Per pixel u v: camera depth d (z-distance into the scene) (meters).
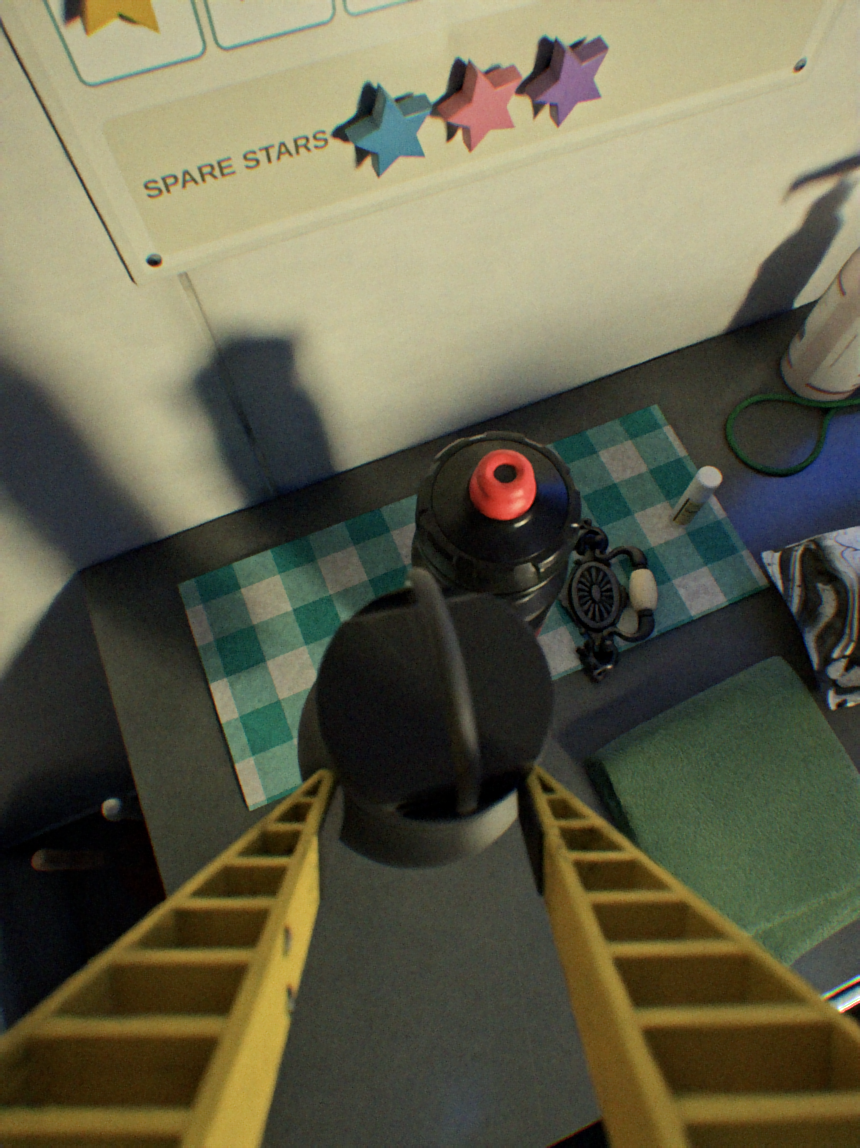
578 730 0.480
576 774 0.470
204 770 0.469
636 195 0.412
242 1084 0.078
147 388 0.391
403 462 0.552
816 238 0.529
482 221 0.382
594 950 0.095
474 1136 0.398
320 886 0.133
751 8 0.326
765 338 0.597
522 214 0.390
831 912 0.431
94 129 0.260
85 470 0.430
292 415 0.464
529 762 0.144
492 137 0.333
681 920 0.108
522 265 0.426
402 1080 0.408
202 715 0.482
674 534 0.528
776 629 0.506
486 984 0.426
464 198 0.364
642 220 0.434
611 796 0.456
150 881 1.115
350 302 0.396
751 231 0.489
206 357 0.389
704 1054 0.082
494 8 0.280
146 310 0.345
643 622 0.489
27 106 0.248
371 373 0.459
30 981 0.909
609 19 0.303
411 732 0.144
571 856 0.122
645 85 0.341
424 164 0.331
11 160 0.262
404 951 0.432
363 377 0.459
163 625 0.504
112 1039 0.080
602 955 0.094
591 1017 0.094
